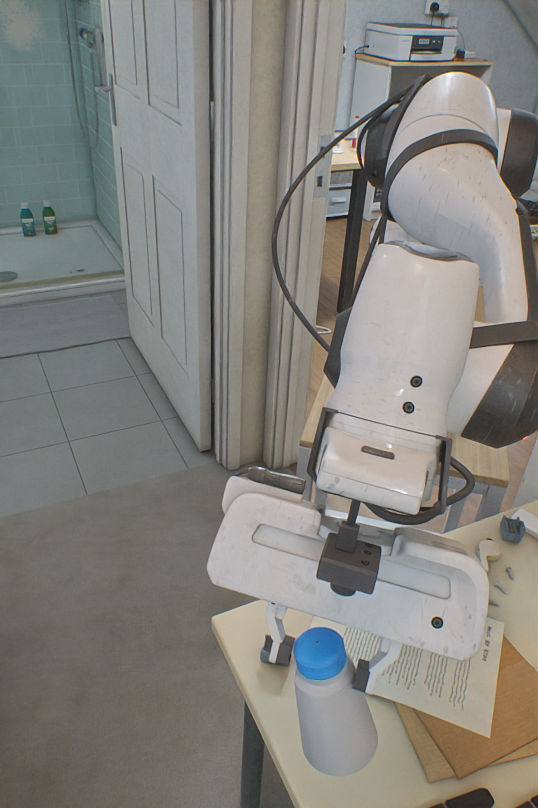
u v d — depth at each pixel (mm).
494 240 579
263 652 685
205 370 1976
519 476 2138
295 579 454
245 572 461
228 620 740
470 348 492
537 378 482
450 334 418
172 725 1383
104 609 1621
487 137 615
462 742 627
